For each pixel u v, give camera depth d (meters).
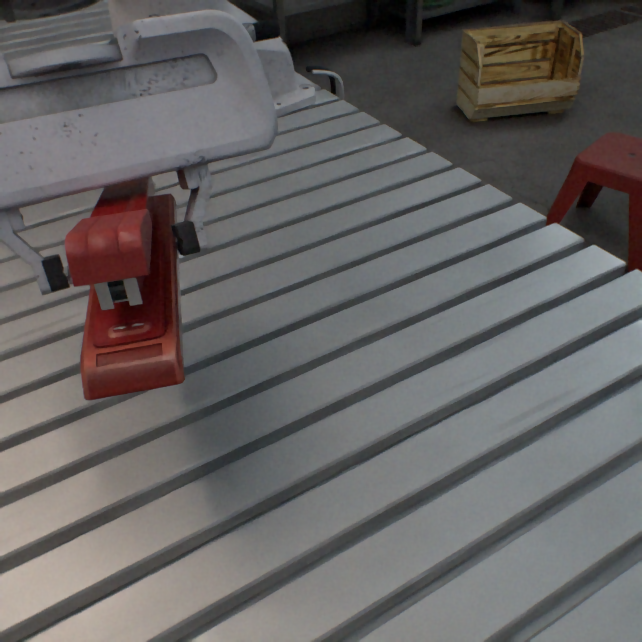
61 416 0.431
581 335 0.473
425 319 0.491
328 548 0.359
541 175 2.378
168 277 0.365
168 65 0.363
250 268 0.554
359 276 0.533
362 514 0.367
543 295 0.507
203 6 0.690
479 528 0.358
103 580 0.343
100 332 0.328
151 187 0.418
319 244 0.580
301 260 0.552
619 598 0.327
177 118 0.366
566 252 0.558
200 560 0.349
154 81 0.361
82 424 0.423
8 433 0.420
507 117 2.755
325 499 0.375
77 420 0.438
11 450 0.409
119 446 0.413
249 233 0.588
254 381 0.447
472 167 2.440
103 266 0.302
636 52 3.263
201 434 0.414
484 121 2.733
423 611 0.325
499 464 0.390
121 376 0.313
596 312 0.490
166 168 0.369
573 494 0.387
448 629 0.318
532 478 0.381
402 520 0.363
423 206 0.622
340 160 0.685
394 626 0.320
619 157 1.858
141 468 0.396
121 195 0.382
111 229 0.306
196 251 0.392
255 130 0.383
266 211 0.613
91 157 0.353
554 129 2.655
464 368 0.450
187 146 0.370
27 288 0.535
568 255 0.562
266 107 0.381
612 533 0.354
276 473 0.390
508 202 0.617
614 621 0.319
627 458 0.405
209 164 0.688
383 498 0.374
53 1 0.364
